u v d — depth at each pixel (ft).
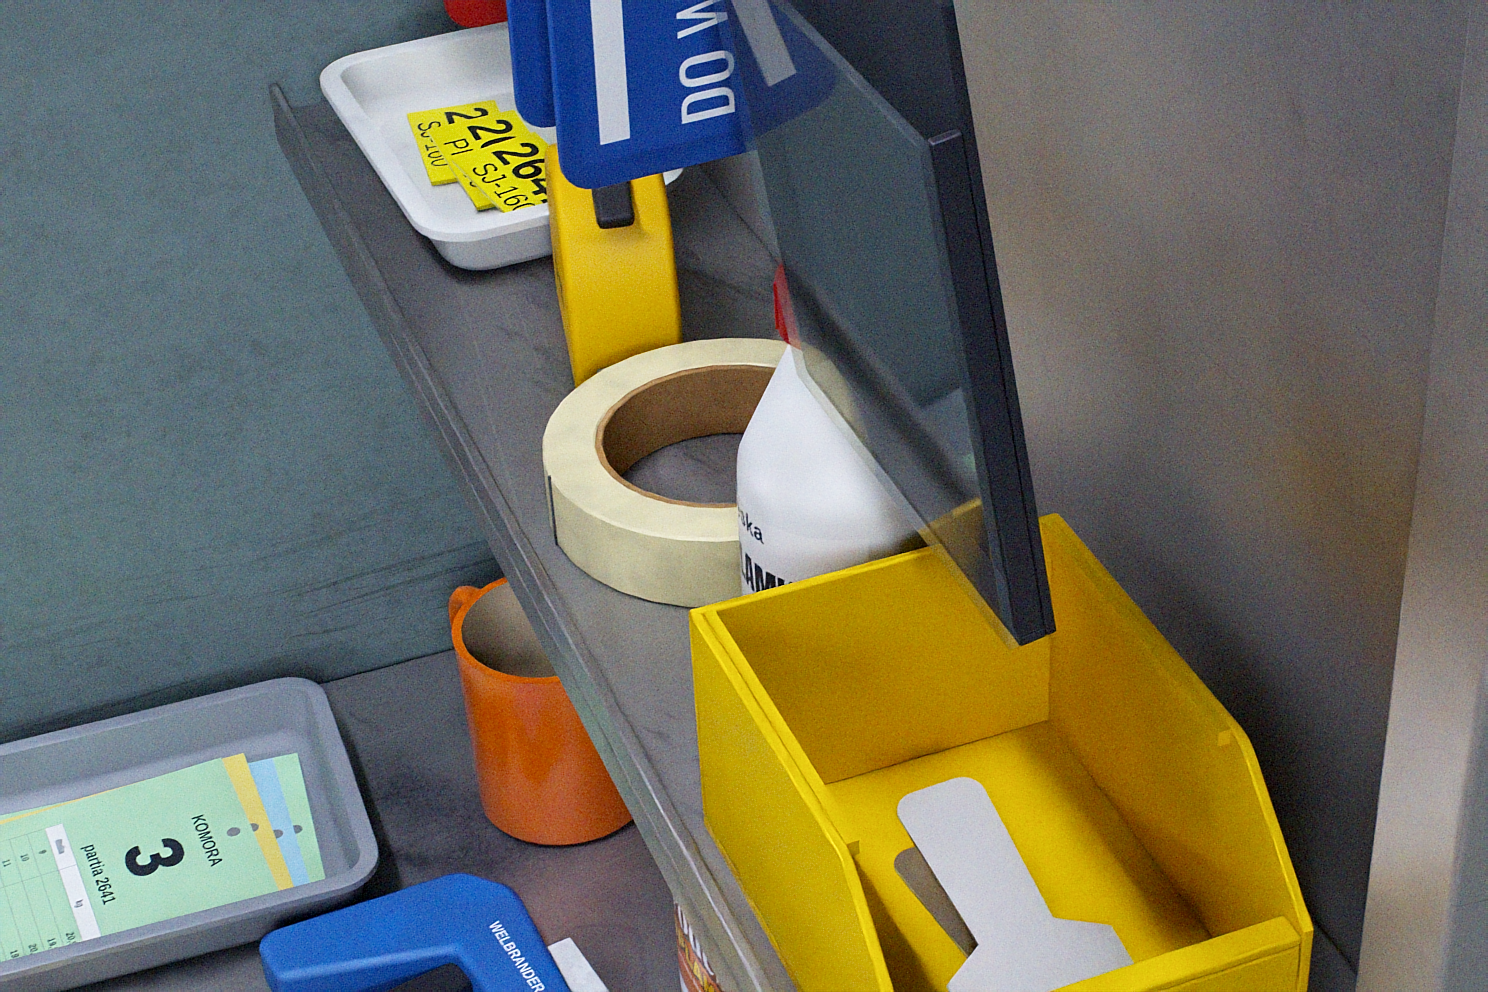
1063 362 2.323
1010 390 1.641
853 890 1.852
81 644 3.947
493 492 2.594
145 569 3.918
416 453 3.984
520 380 2.838
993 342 1.616
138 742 3.919
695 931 2.178
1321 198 1.826
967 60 2.363
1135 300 2.152
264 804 3.857
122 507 3.849
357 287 3.079
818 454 2.168
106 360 3.715
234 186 3.647
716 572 2.458
